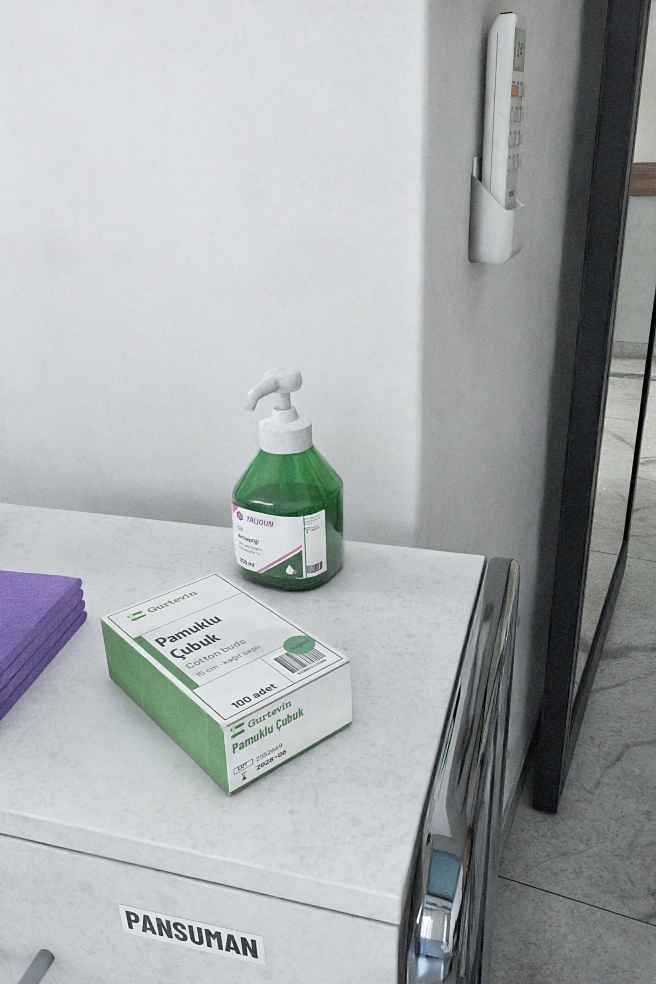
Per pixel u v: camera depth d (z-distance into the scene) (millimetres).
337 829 359
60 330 738
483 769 387
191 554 595
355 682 454
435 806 363
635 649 1921
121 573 572
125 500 785
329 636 495
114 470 776
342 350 635
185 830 361
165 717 412
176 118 618
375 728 419
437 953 333
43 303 734
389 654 477
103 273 697
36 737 419
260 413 687
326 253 611
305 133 583
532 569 1291
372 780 386
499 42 625
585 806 1487
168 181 640
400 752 402
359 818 365
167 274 672
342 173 583
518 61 643
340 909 339
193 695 382
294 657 408
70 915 392
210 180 626
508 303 860
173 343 695
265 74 579
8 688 437
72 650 488
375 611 519
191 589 470
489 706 425
